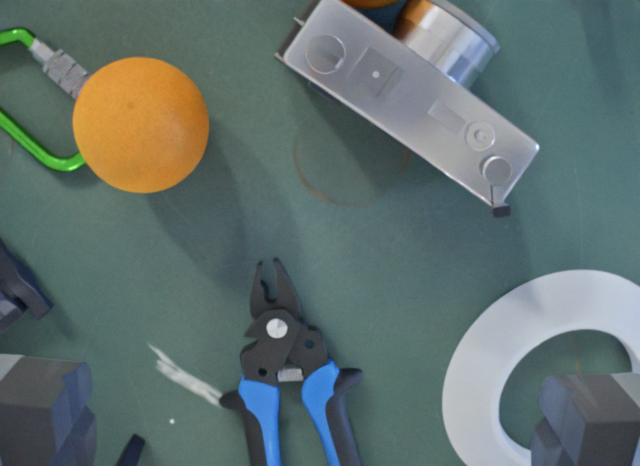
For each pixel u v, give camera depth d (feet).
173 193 1.407
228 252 1.445
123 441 1.560
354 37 1.060
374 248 1.452
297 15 1.320
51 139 1.368
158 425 1.550
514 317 1.475
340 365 1.521
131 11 1.305
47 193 1.398
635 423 0.275
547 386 0.324
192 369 1.514
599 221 1.452
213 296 1.469
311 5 1.108
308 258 1.453
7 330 1.477
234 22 1.320
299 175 1.406
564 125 1.394
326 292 1.475
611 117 1.392
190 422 1.550
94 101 1.124
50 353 1.495
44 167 1.383
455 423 1.555
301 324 1.434
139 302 1.468
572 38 1.345
